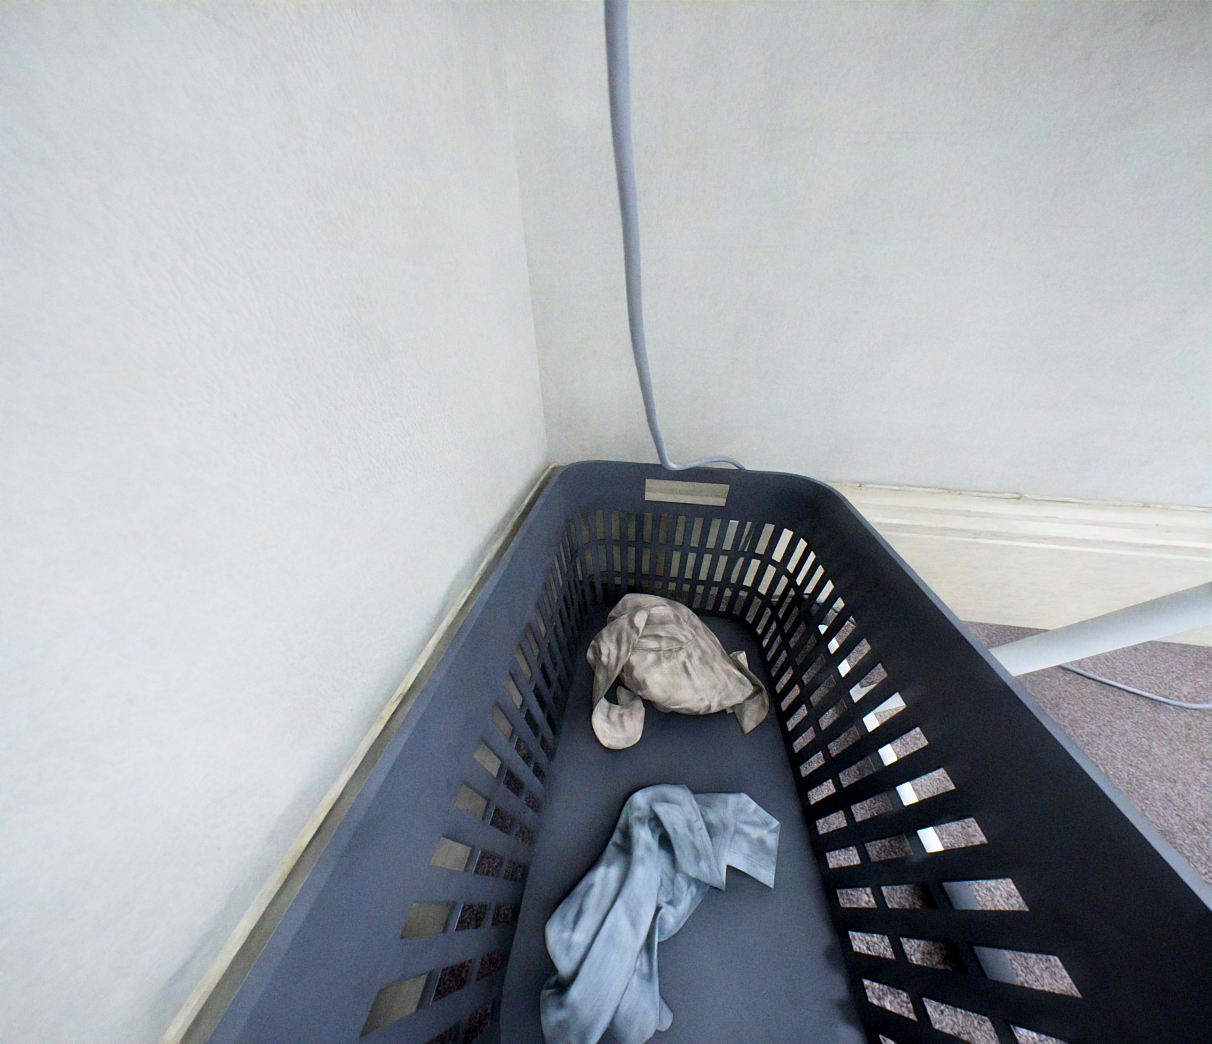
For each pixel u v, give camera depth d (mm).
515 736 255
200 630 106
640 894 226
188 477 100
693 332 351
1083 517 401
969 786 184
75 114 76
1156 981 118
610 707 377
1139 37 220
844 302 320
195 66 94
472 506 267
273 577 125
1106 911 131
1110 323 304
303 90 122
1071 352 319
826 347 343
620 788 322
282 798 135
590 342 370
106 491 85
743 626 482
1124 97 234
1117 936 128
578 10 243
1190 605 246
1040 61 230
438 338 209
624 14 81
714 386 379
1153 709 396
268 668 126
